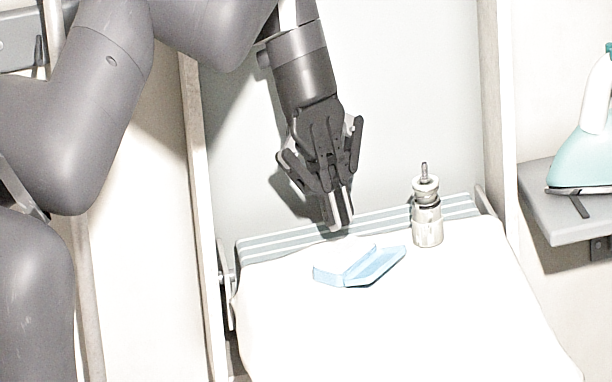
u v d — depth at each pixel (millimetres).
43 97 1576
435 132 2290
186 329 2319
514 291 2034
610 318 2431
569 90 2317
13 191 1570
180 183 2257
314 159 2107
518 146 2328
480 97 2287
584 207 2193
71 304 1556
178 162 2248
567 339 2429
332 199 2108
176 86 2217
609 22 2299
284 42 2082
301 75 2081
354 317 2034
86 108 1566
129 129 2223
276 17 2082
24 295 1505
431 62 2260
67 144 1555
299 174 2087
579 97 2323
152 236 2271
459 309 2021
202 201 2145
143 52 1604
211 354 2235
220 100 2224
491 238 2152
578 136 2214
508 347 1938
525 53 2290
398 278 2100
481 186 2325
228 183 2259
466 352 1940
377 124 2272
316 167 2106
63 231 2247
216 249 2279
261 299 2093
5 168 1574
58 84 1576
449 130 2293
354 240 2157
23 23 2135
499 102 2186
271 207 2280
